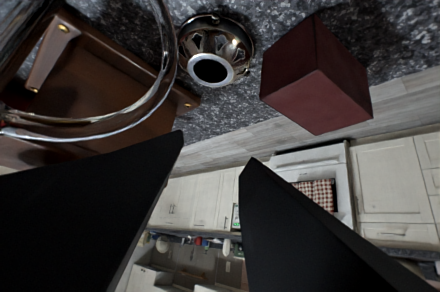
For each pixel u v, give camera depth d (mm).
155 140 53
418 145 1686
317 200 1894
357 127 1931
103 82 220
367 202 1770
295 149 2468
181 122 340
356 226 1749
